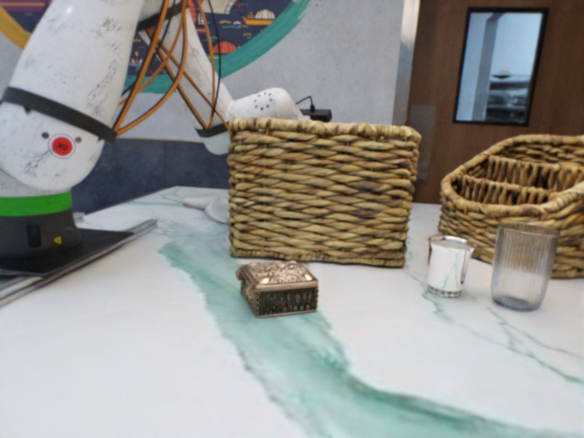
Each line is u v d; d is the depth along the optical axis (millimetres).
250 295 521
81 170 526
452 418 360
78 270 665
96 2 501
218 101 849
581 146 848
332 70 1719
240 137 710
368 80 1706
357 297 614
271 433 331
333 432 336
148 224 916
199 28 1763
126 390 375
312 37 1703
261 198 732
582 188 695
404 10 1616
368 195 722
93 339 459
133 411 348
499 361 457
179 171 1906
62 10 493
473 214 829
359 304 589
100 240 746
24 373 392
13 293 547
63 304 541
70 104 491
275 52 1738
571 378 431
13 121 477
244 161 720
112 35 516
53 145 487
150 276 655
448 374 426
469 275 738
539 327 545
